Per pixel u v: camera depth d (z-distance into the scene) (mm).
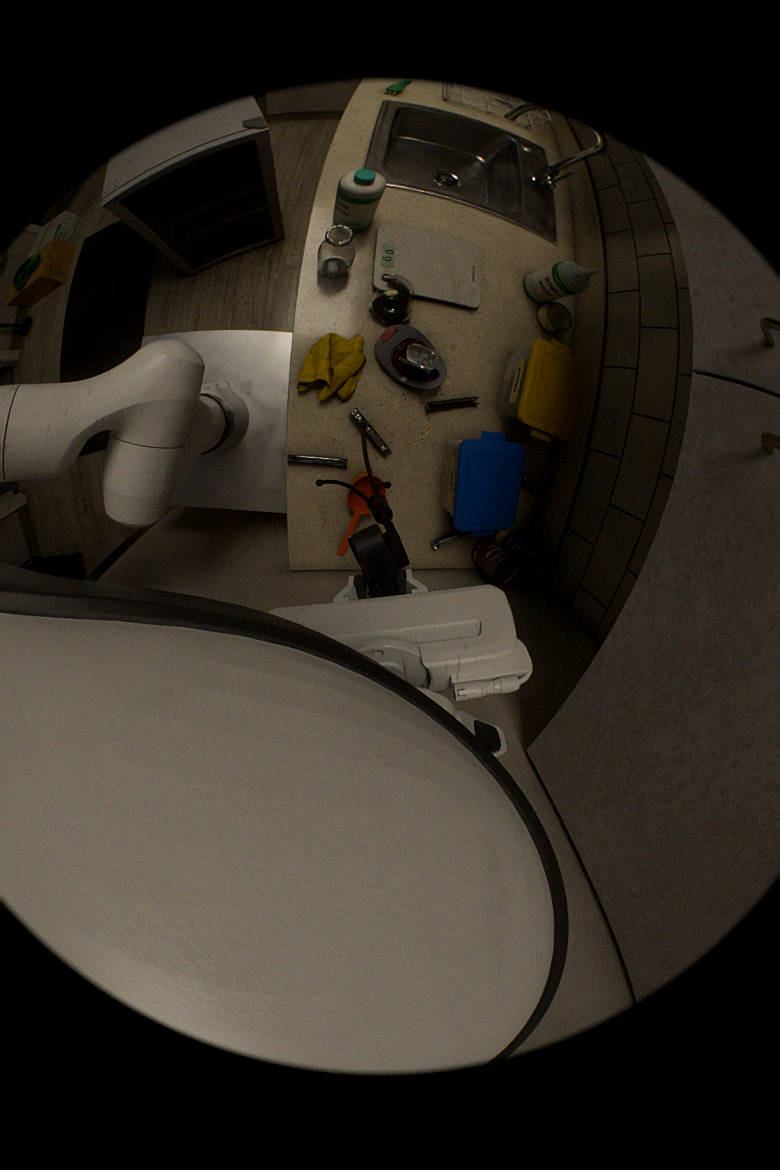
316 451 566
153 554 703
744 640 99
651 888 89
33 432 138
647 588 190
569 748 261
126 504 289
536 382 446
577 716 259
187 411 286
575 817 224
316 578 681
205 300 872
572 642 554
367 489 618
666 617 171
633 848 137
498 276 410
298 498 608
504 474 536
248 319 986
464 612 218
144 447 265
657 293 231
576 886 168
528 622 606
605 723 221
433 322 463
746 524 98
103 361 847
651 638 184
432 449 606
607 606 534
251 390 558
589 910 133
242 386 549
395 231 328
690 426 129
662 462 374
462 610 220
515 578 774
